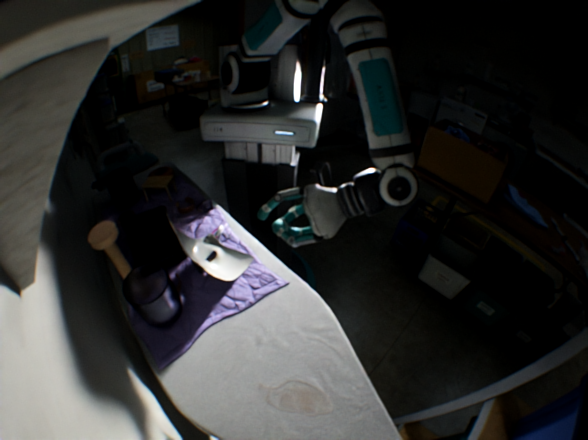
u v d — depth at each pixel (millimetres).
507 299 1378
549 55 1625
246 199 1026
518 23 1607
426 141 1224
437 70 2955
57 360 135
